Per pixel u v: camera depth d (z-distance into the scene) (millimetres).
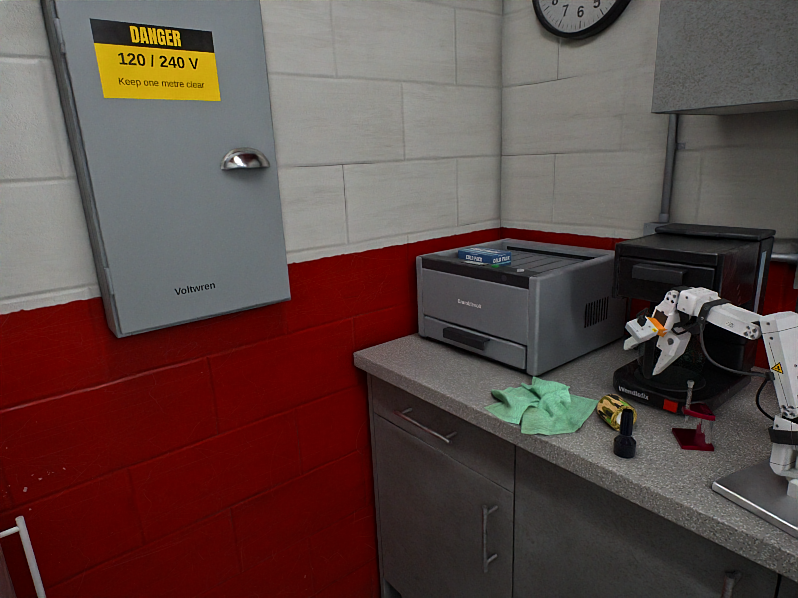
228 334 1198
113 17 863
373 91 1318
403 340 1481
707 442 885
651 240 1045
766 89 841
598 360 1279
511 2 1514
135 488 1131
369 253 1405
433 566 1387
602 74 1349
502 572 1170
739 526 707
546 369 1203
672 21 927
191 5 933
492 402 1090
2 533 927
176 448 1172
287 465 1368
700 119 1194
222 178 1024
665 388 1028
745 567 747
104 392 1056
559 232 1547
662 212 1278
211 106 986
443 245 1572
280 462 1353
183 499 1205
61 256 966
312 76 1208
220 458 1244
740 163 1150
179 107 952
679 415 1003
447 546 1318
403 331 1536
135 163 924
